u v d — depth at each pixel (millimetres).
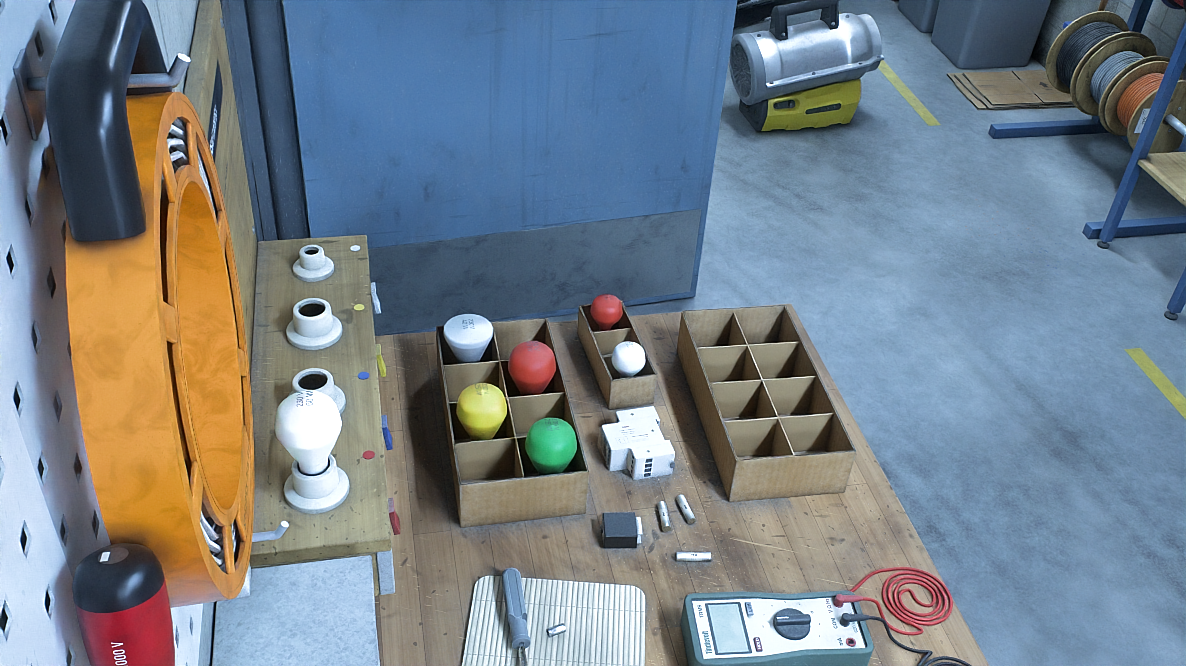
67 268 454
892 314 3162
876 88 4280
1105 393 2949
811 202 3604
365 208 2664
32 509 443
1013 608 2376
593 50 2590
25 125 475
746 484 1320
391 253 2761
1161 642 2331
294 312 1227
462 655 1148
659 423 1391
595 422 1430
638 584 1233
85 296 452
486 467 1328
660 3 2568
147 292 456
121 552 465
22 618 421
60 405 496
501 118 2626
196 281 651
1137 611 2390
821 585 1247
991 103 4193
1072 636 2328
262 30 2403
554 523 1294
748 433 1370
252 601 952
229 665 902
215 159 1052
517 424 1391
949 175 3795
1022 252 3452
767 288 3222
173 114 537
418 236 2756
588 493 1334
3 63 452
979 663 1179
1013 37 4413
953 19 4452
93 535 531
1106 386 2971
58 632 464
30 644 428
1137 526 2583
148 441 459
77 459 517
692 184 2912
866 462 1404
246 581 943
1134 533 2566
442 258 2816
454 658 1145
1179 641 2335
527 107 2629
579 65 2603
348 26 2382
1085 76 3690
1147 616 2381
